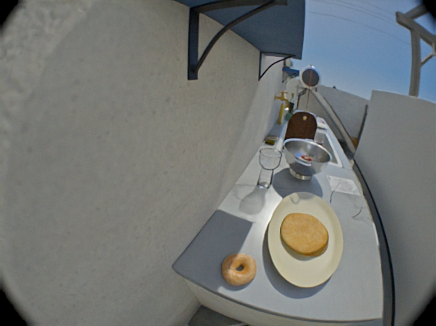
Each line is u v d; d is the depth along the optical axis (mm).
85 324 72
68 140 93
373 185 560
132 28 109
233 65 345
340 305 167
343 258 284
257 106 647
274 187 587
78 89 88
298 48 351
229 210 485
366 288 173
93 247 125
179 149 253
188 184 306
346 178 626
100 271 131
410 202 239
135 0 90
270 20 194
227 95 361
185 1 136
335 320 137
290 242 347
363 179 704
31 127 55
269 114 990
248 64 434
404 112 326
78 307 77
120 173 158
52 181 81
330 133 1266
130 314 178
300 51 381
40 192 68
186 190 304
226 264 302
